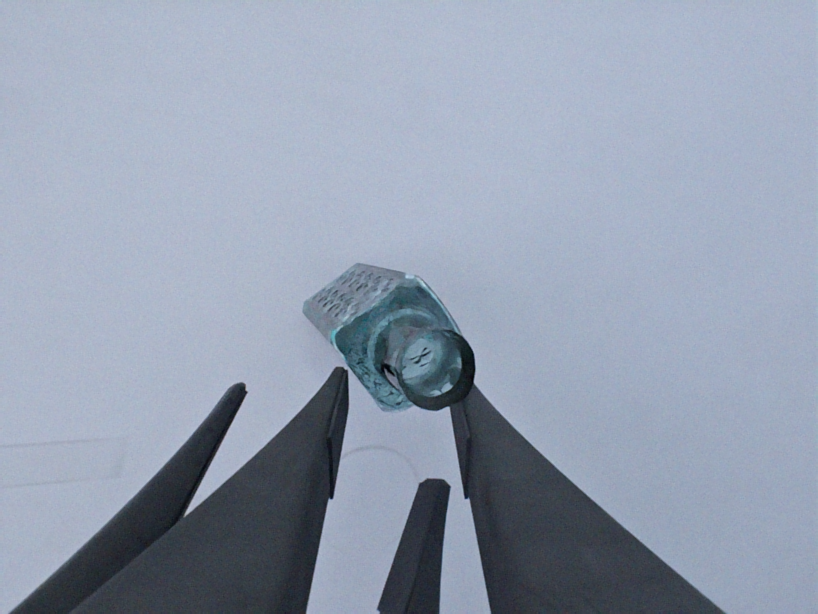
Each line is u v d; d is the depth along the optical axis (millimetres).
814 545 392
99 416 233
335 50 248
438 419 286
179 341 240
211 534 100
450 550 297
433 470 288
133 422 238
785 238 351
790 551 384
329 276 259
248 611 84
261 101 240
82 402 231
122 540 139
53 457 230
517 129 282
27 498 228
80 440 232
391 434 278
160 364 239
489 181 280
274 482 116
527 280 294
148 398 239
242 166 241
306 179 250
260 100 240
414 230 270
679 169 318
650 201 314
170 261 236
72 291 225
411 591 172
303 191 250
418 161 266
